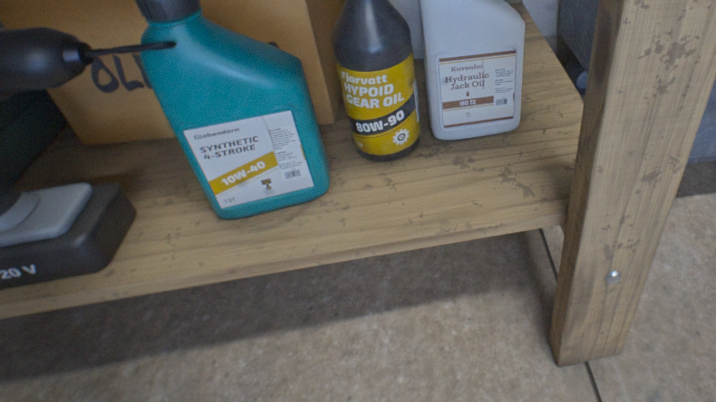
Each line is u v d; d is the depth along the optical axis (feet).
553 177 1.612
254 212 1.459
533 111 1.933
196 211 1.493
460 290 2.101
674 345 1.893
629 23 0.954
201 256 1.351
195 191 1.566
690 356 1.857
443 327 1.960
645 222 1.370
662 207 1.344
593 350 1.788
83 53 1.065
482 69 1.605
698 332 1.937
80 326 1.971
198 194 1.554
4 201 1.226
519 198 1.532
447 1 1.452
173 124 1.228
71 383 1.784
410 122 1.644
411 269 2.193
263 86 1.241
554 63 2.259
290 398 1.737
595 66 1.104
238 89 1.219
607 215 1.313
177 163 1.681
